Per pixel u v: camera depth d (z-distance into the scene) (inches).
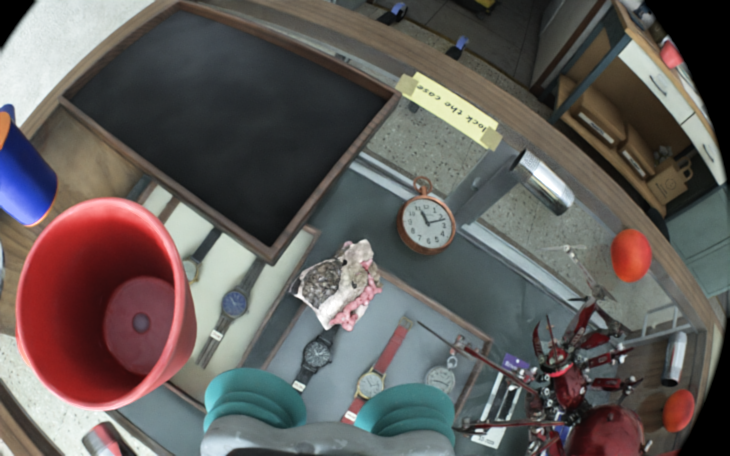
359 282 9.55
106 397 5.31
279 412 3.75
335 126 11.62
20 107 34.58
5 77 27.84
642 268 10.46
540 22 84.69
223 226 9.49
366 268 9.89
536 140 13.50
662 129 49.01
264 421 3.49
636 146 49.37
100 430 6.84
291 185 10.70
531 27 81.34
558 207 11.47
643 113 50.34
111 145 10.02
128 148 9.69
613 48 34.23
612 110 49.85
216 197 10.23
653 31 32.52
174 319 5.64
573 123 52.27
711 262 50.26
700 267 54.56
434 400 4.00
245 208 10.26
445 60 14.14
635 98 49.25
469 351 8.69
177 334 5.58
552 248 10.90
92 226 6.55
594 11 41.03
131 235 7.15
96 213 6.27
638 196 66.03
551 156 13.40
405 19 69.24
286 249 10.25
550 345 9.48
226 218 9.48
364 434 3.36
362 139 10.92
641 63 32.13
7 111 6.45
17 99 32.98
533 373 8.47
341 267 9.61
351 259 9.84
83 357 6.80
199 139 10.76
